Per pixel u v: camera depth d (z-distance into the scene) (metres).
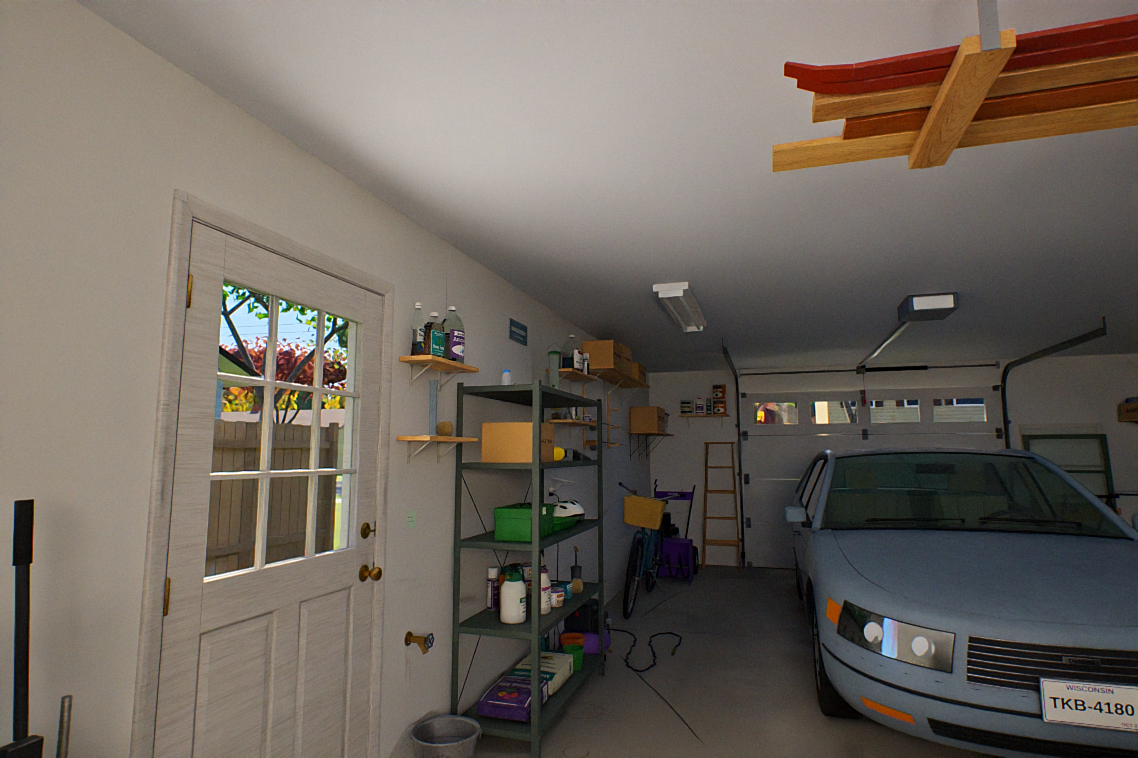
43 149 1.399
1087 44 1.286
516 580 3.125
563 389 4.883
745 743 3.034
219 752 1.777
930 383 7.365
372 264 2.560
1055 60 1.334
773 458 7.750
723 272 3.716
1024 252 3.352
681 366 7.774
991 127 1.610
